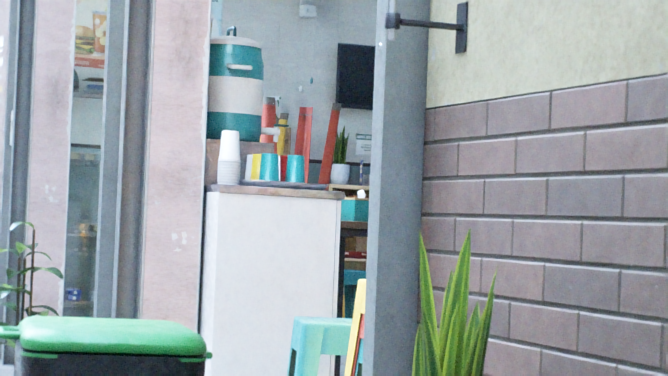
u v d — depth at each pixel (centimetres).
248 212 532.5
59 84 812.2
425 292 240.2
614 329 227.0
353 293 1067.8
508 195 262.5
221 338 529.4
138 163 541.4
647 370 218.5
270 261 534.9
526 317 254.1
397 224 296.9
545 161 250.1
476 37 278.0
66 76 813.3
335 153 1181.5
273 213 535.3
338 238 542.8
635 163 223.4
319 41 1193.6
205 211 545.1
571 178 241.6
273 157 541.5
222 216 529.6
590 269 234.6
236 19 1173.2
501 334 262.8
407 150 297.6
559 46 247.4
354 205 659.7
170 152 539.4
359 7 1203.9
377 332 295.6
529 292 253.5
